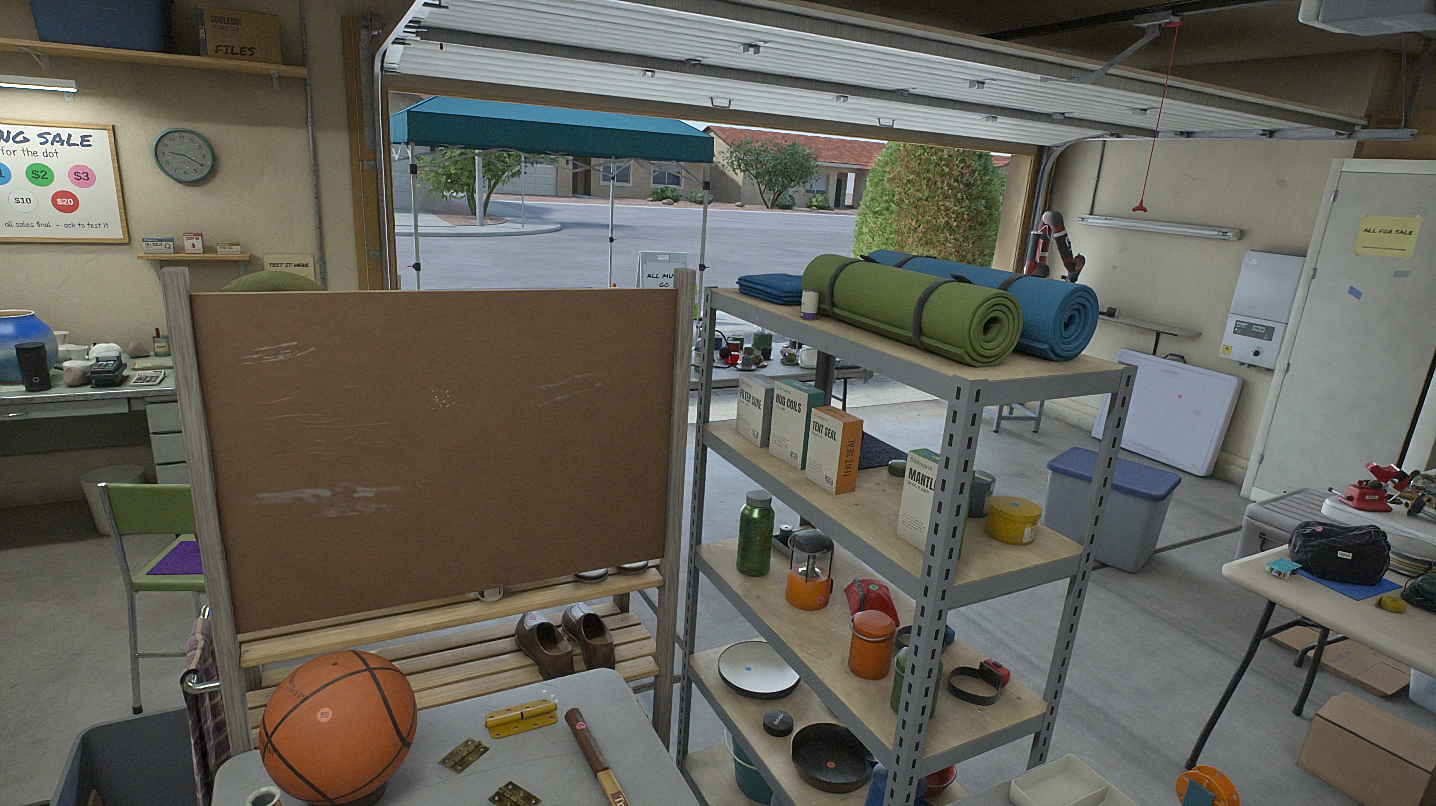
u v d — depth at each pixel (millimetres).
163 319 3801
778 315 1608
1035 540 1453
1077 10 4004
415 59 3644
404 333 1339
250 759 1349
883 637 1544
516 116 5637
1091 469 3960
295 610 1388
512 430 1481
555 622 1964
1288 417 4695
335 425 1330
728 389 6655
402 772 1347
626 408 1581
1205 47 4668
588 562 1645
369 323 1308
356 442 1354
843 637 1724
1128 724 2724
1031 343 1328
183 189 3687
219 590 1303
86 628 2850
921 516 1373
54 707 2443
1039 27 3210
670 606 1759
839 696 1524
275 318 1240
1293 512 3764
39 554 3325
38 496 3766
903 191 7840
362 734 1170
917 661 1296
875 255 1689
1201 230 5219
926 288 1305
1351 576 2249
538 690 1585
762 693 2009
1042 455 5511
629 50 3322
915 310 1305
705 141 6284
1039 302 1307
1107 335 6007
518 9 2598
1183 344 5475
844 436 1568
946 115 4977
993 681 1581
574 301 1464
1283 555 2437
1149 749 2604
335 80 3847
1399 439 4199
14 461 3681
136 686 2429
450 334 1376
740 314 1752
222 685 1350
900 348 1349
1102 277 6006
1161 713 2794
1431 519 2813
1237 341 4995
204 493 1250
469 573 1525
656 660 1830
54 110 3383
